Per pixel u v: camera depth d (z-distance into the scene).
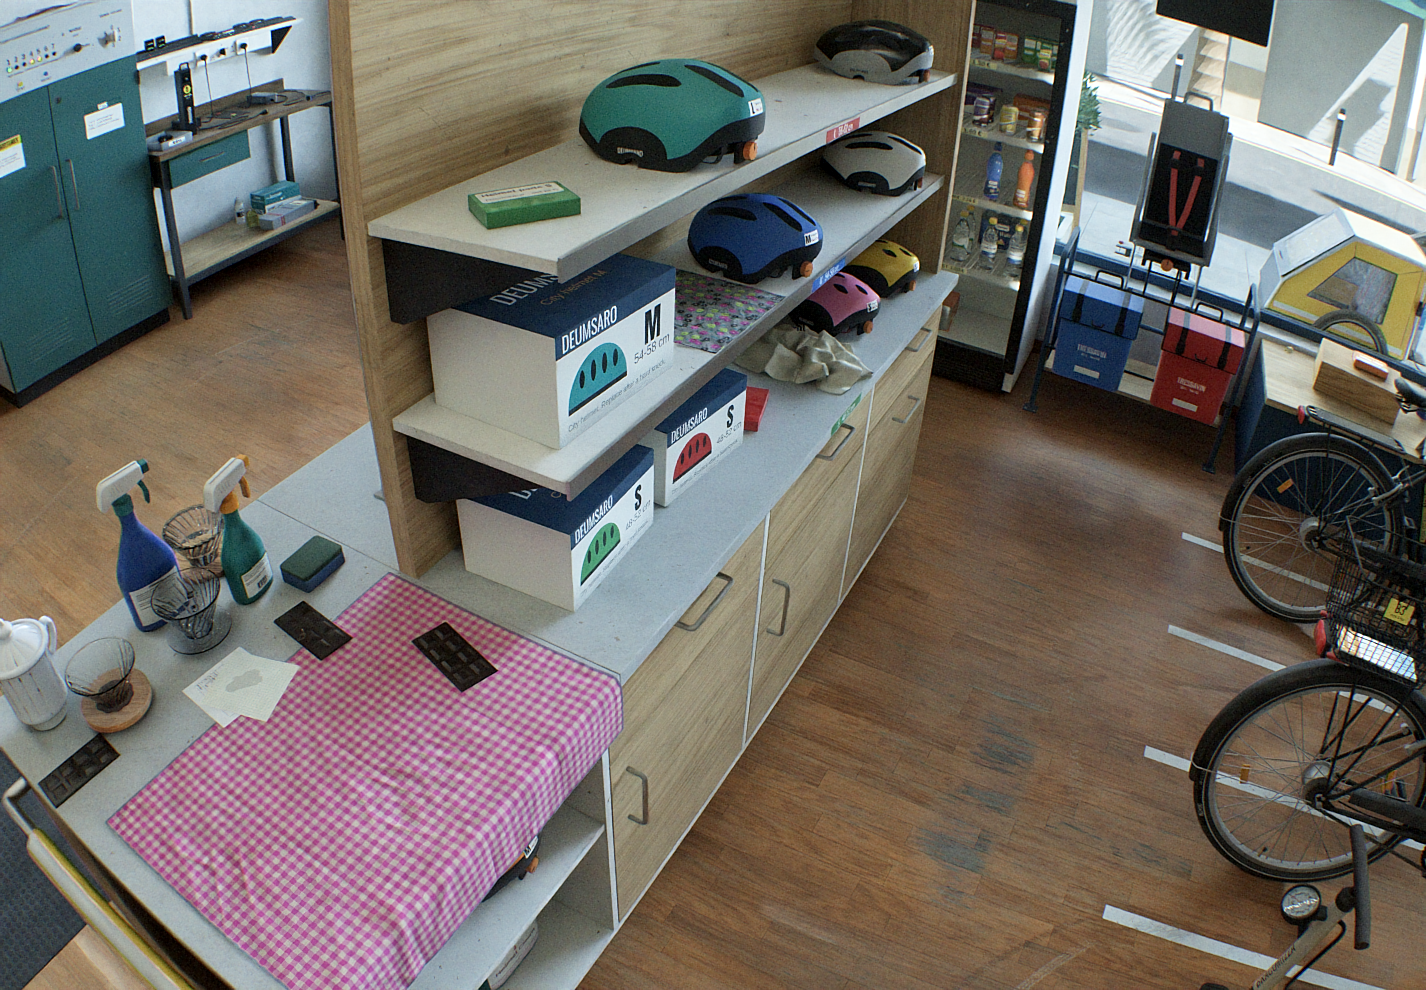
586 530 1.357
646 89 1.240
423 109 1.107
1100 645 2.637
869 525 2.628
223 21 4.175
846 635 2.652
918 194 2.194
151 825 1.022
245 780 1.102
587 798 1.519
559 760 1.197
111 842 0.990
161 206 4.333
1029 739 2.347
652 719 1.571
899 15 2.184
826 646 2.615
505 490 1.263
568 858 1.477
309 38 4.772
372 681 1.263
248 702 1.208
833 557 2.358
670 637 1.524
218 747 1.140
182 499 3.029
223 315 4.256
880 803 2.184
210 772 1.104
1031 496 3.241
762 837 2.099
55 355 3.580
